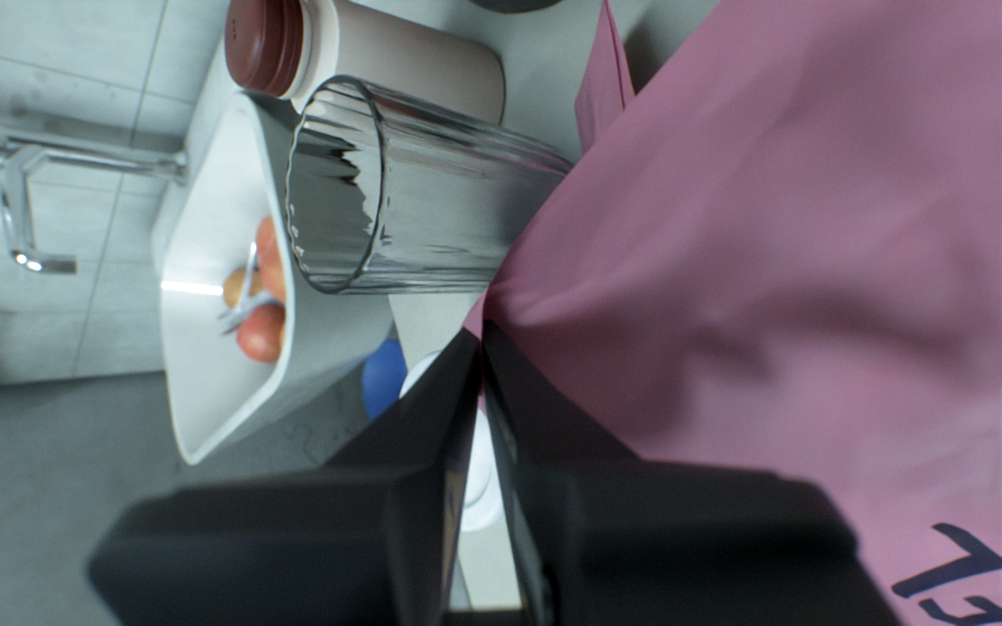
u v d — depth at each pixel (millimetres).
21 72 512
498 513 151
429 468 69
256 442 1433
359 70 194
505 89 239
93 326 1020
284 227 432
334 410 1624
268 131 467
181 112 617
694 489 51
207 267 751
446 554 86
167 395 1341
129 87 565
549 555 66
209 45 549
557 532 61
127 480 1212
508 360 102
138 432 1266
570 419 83
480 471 157
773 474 52
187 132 634
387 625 55
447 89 218
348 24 189
